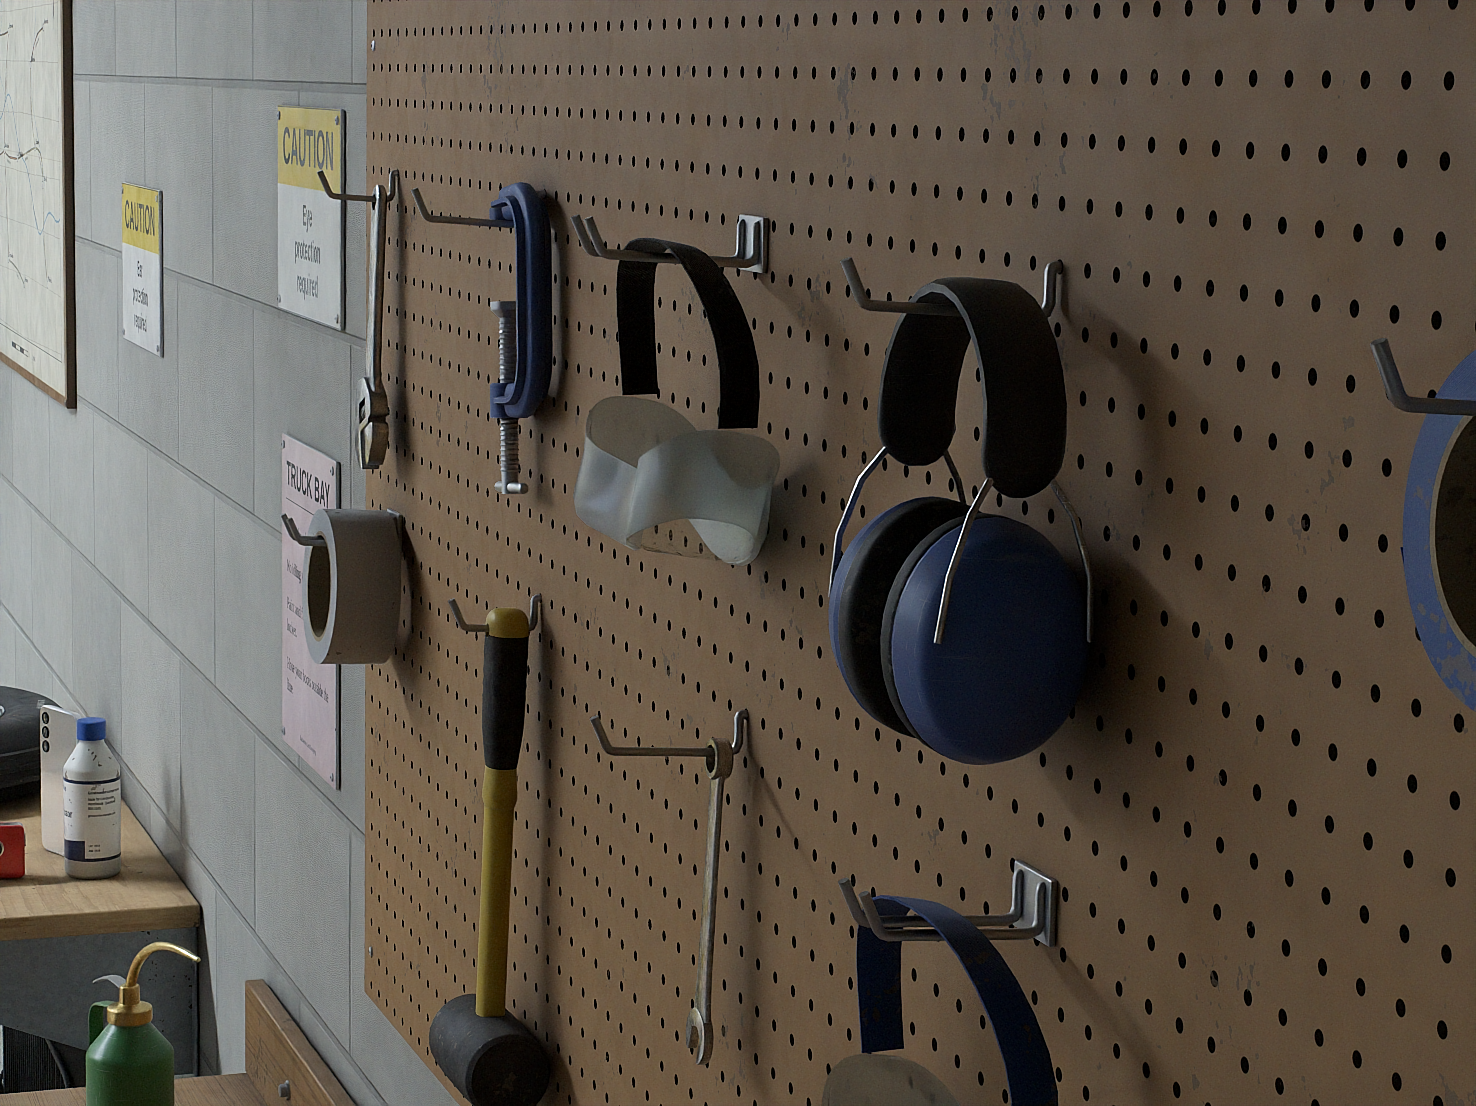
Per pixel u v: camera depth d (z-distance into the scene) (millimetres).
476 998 2030
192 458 3289
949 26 1374
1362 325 1061
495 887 2007
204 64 3155
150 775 3608
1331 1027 1095
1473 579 956
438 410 2227
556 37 1929
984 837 1366
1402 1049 1052
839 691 1521
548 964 2010
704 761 1652
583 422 1901
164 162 3391
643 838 1817
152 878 3419
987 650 1223
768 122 1588
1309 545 1098
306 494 2744
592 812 1909
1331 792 1090
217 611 3183
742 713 1644
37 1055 3728
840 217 1500
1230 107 1141
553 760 1984
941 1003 1416
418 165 2259
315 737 2741
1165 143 1189
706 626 1701
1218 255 1153
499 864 2005
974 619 1222
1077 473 1269
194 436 3274
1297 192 1099
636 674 1819
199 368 3234
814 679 1552
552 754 1986
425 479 2268
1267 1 1114
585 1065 1940
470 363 2142
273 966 2970
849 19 1482
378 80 2364
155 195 3425
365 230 2523
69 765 3400
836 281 1508
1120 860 1244
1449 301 1011
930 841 1422
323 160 2639
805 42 1536
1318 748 1097
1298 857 1112
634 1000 1842
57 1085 3578
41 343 4271
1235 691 1152
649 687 1797
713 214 1670
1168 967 1208
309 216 2697
